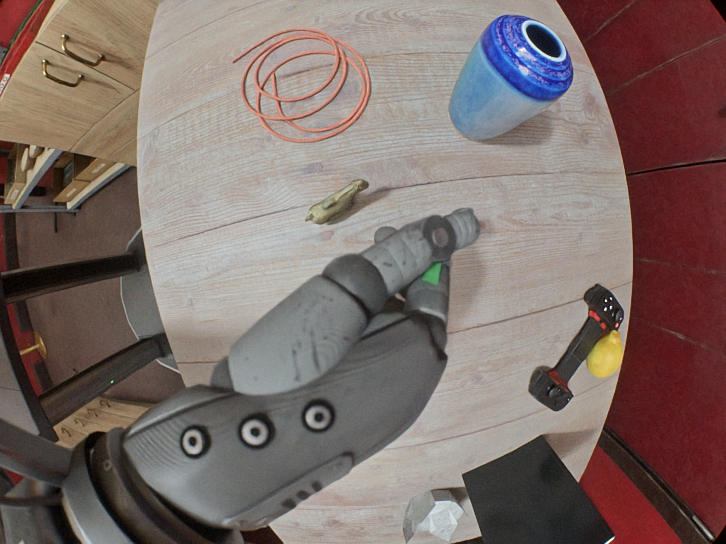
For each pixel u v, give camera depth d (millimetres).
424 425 285
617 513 270
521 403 276
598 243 238
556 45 93
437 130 233
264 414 50
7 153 395
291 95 234
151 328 802
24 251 1112
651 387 306
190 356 288
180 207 258
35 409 229
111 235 1019
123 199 985
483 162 235
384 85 228
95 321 1117
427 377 67
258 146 244
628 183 347
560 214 238
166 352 806
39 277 343
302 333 60
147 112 240
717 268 143
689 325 215
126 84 401
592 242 239
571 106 213
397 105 231
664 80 144
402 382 63
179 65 228
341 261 75
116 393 1200
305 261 261
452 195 243
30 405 218
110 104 432
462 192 242
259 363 56
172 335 285
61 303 1133
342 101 233
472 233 94
